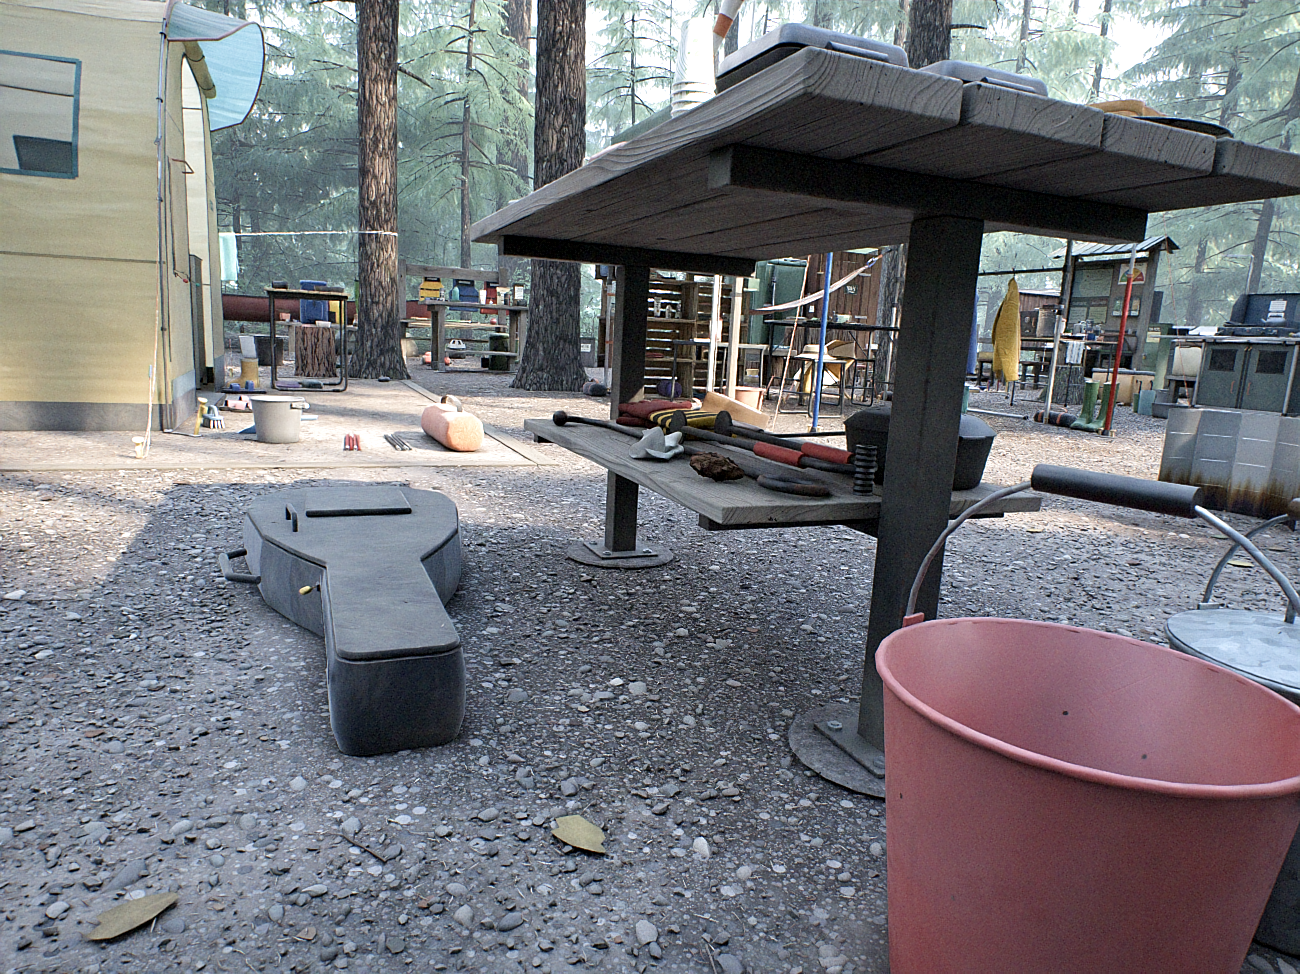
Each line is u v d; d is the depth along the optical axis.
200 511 2.180
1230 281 23.425
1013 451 4.611
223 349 6.135
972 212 0.945
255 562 1.527
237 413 4.370
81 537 1.877
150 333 3.500
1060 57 31.132
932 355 0.955
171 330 3.632
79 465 2.682
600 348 13.296
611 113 33.669
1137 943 0.518
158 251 3.485
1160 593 1.903
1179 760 0.693
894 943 0.662
